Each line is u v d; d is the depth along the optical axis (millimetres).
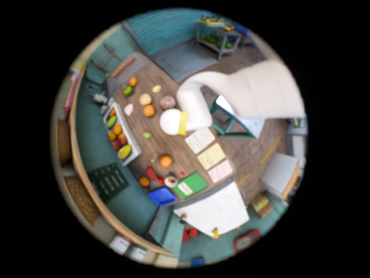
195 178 462
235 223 420
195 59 1155
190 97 189
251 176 1129
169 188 506
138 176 542
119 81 541
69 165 123
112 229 121
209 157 454
